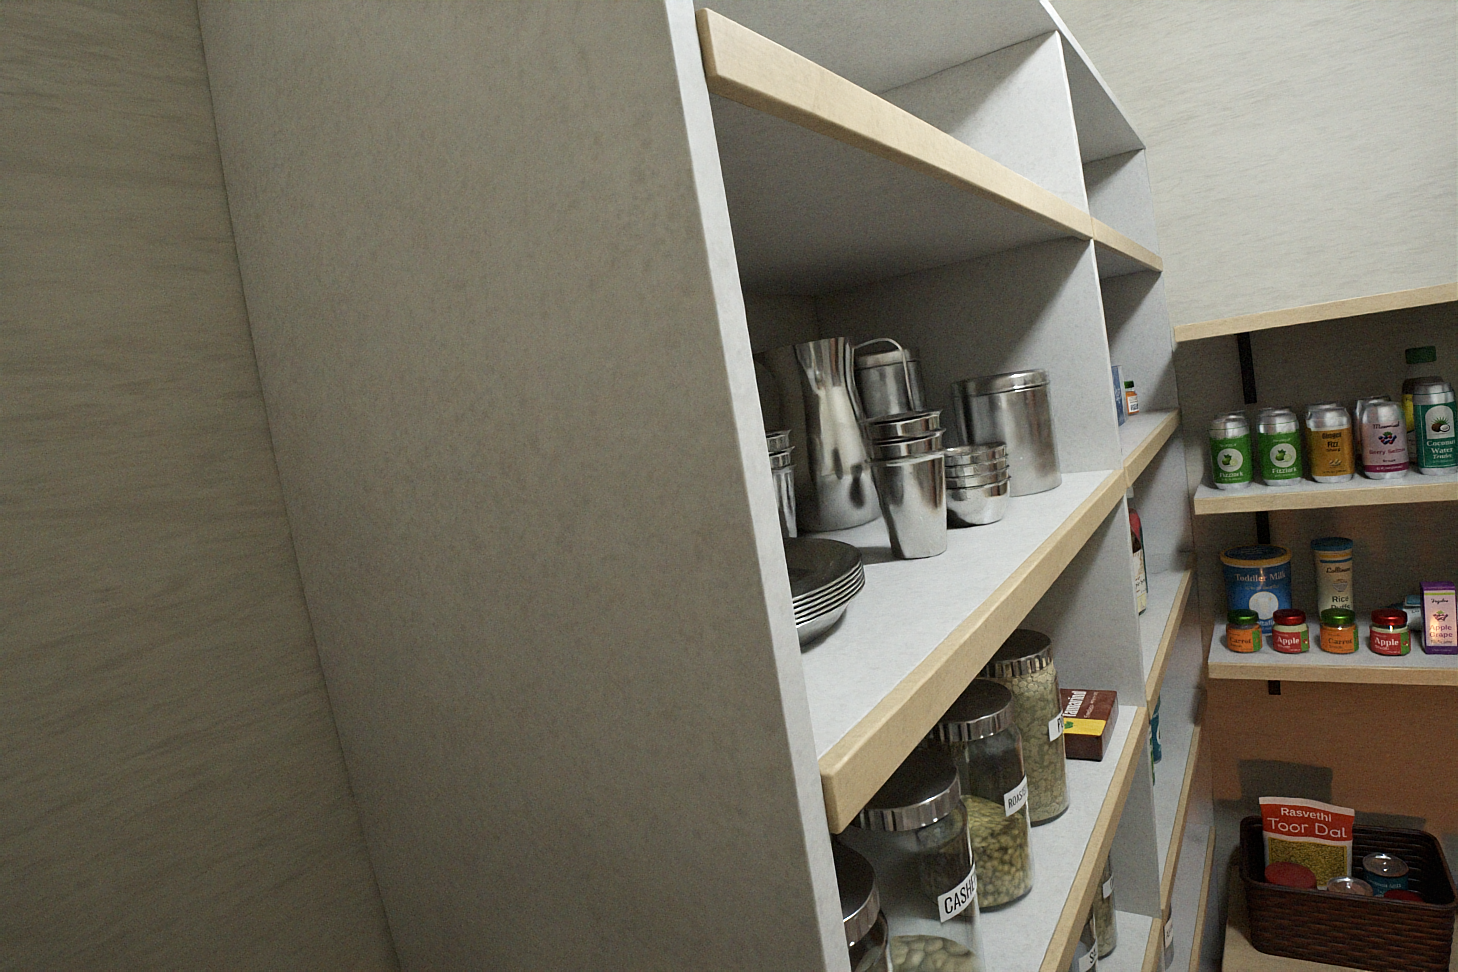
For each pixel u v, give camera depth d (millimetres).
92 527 415
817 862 303
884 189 539
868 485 835
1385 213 1289
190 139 470
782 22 757
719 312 280
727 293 284
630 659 334
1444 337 1270
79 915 390
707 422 289
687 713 320
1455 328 1258
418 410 393
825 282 981
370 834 517
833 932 308
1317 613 1455
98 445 420
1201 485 1411
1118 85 1500
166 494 447
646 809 346
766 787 303
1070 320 915
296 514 494
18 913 369
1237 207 1422
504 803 411
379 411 415
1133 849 971
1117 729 893
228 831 457
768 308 1009
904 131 430
